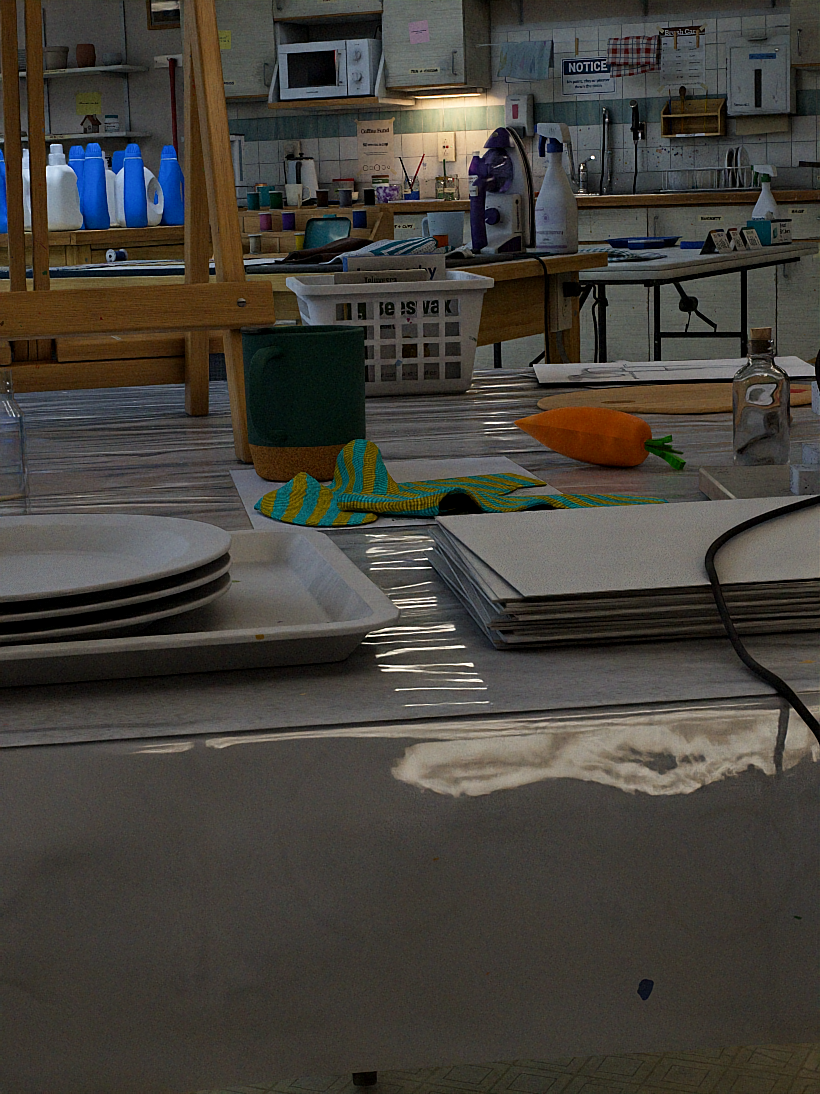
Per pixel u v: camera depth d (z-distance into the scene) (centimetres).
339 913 75.5
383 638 90.2
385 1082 209.9
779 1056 212.8
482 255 373.6
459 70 883.7
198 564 88.4
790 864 77.8
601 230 842.3
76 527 101.8
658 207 830.5
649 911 77.3
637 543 98.1
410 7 888.2
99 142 1003.5
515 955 76.8
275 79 917.2
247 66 926.0
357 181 948.2
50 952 74.0
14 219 180.2
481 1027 77.3
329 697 79.8
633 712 77.6
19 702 80.6
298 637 82.8
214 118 157.2
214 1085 76.2
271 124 961.7
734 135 870.9
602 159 887.3
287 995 75.9
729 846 77.2
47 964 74.0
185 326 152.0
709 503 109.9
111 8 987.9
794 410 177.1
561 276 402.1
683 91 869.4
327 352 138.8
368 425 176.0
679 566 91.8
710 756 77.2
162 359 188.5
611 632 86.9
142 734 75.3
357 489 132.1
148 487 141.6
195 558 89.7
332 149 950.8
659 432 164.1
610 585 87.8
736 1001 78.6
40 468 154.2
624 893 77.0
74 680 83.6
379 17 914.2
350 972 76.1
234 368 153.8
